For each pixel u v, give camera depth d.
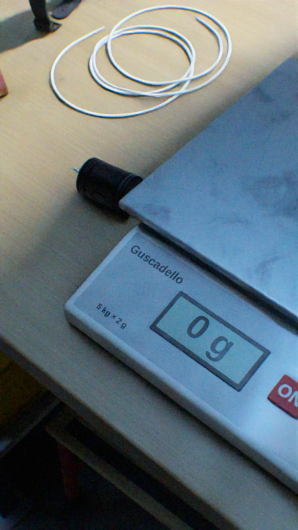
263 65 0.892
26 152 0.832
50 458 1.512
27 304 0.723
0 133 0.850
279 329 0.643
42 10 0.913
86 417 0.680
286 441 0.604
